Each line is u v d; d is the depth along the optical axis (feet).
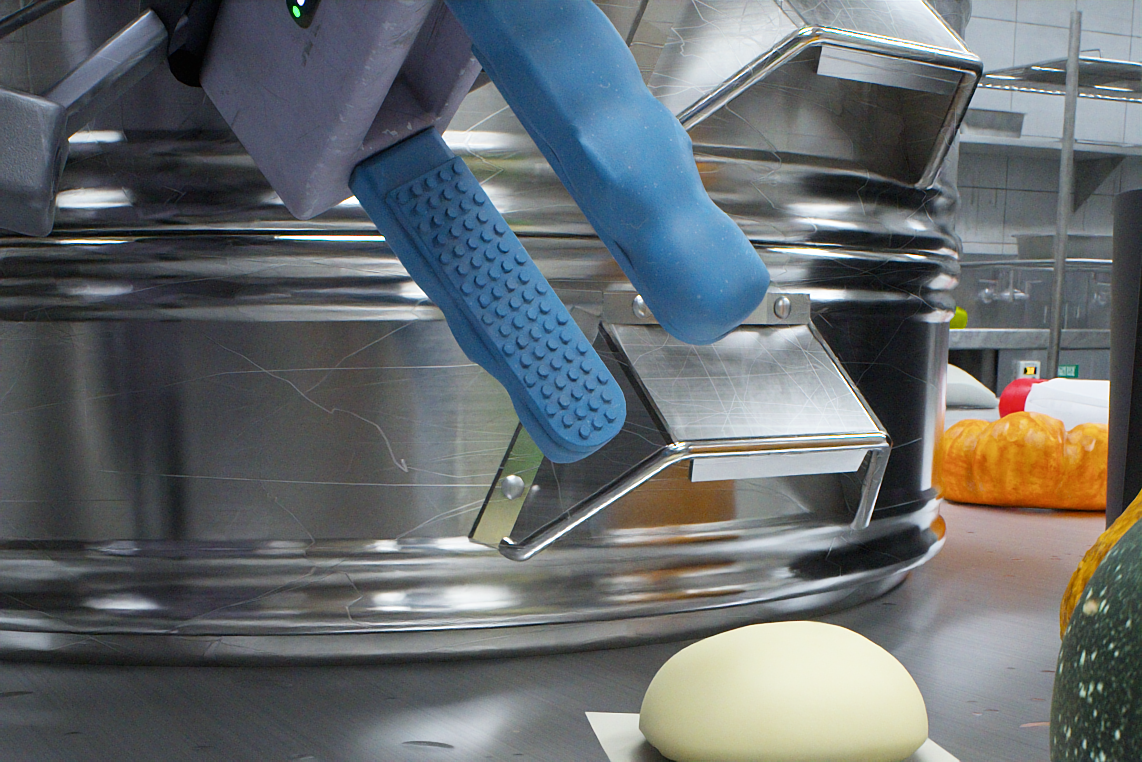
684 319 1.046
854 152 1.716
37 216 1.133
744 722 1.180
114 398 1.509
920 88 1.598
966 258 20.240
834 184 1.695
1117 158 20.182
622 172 1.024
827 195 1.695
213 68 1.237
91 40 1.430
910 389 1.909
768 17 1.479
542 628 1.652
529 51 1.017
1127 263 2.189
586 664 1.626
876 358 1.819
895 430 1.886
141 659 1.608
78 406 1.516
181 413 1.509
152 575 1.550
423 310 1.501
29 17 1.157
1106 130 20.917
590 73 1.027
